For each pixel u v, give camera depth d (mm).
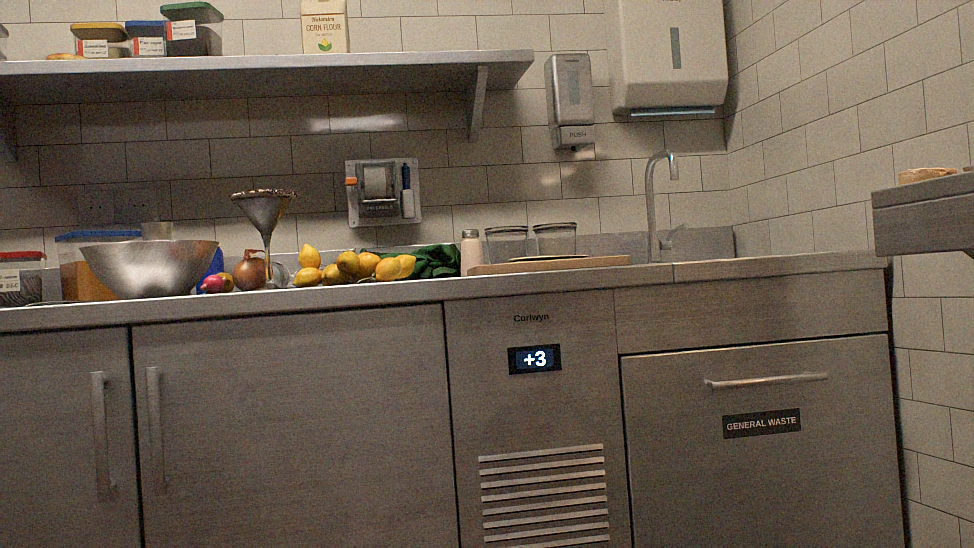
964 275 1460
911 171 1161
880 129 1659
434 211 2181
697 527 1572
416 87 2130
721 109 2321
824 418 1621
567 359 1545
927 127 1527
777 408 1606
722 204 2313
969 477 1481
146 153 2068
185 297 1423
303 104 2135
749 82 2167
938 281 1525
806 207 1942
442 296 1495
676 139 2297
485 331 1522
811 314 1628
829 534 1615
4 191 2012
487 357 1521
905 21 1566
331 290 1463
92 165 2047
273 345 1456
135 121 2067
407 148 2175
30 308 1383
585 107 2157
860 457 1631
